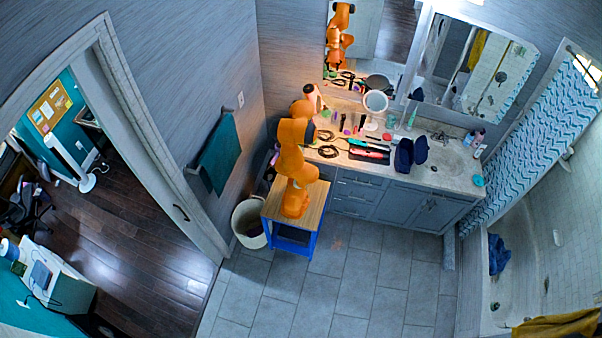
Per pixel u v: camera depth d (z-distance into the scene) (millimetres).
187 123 1226
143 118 888
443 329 1839
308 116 1265
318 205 1757
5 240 1178
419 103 1889
